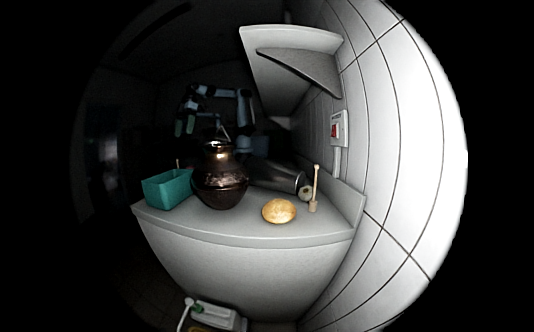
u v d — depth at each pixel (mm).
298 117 825
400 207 99
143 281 369
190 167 489
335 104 298
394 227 101
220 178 241
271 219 240
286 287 238
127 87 1082
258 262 217
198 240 216
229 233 212
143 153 1969
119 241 603
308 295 251
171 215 241
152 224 223
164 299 329
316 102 450
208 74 1997
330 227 216
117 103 959
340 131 271
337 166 299
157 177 322
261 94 625
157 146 2309
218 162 263
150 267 576
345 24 118
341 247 205
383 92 117
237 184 259
